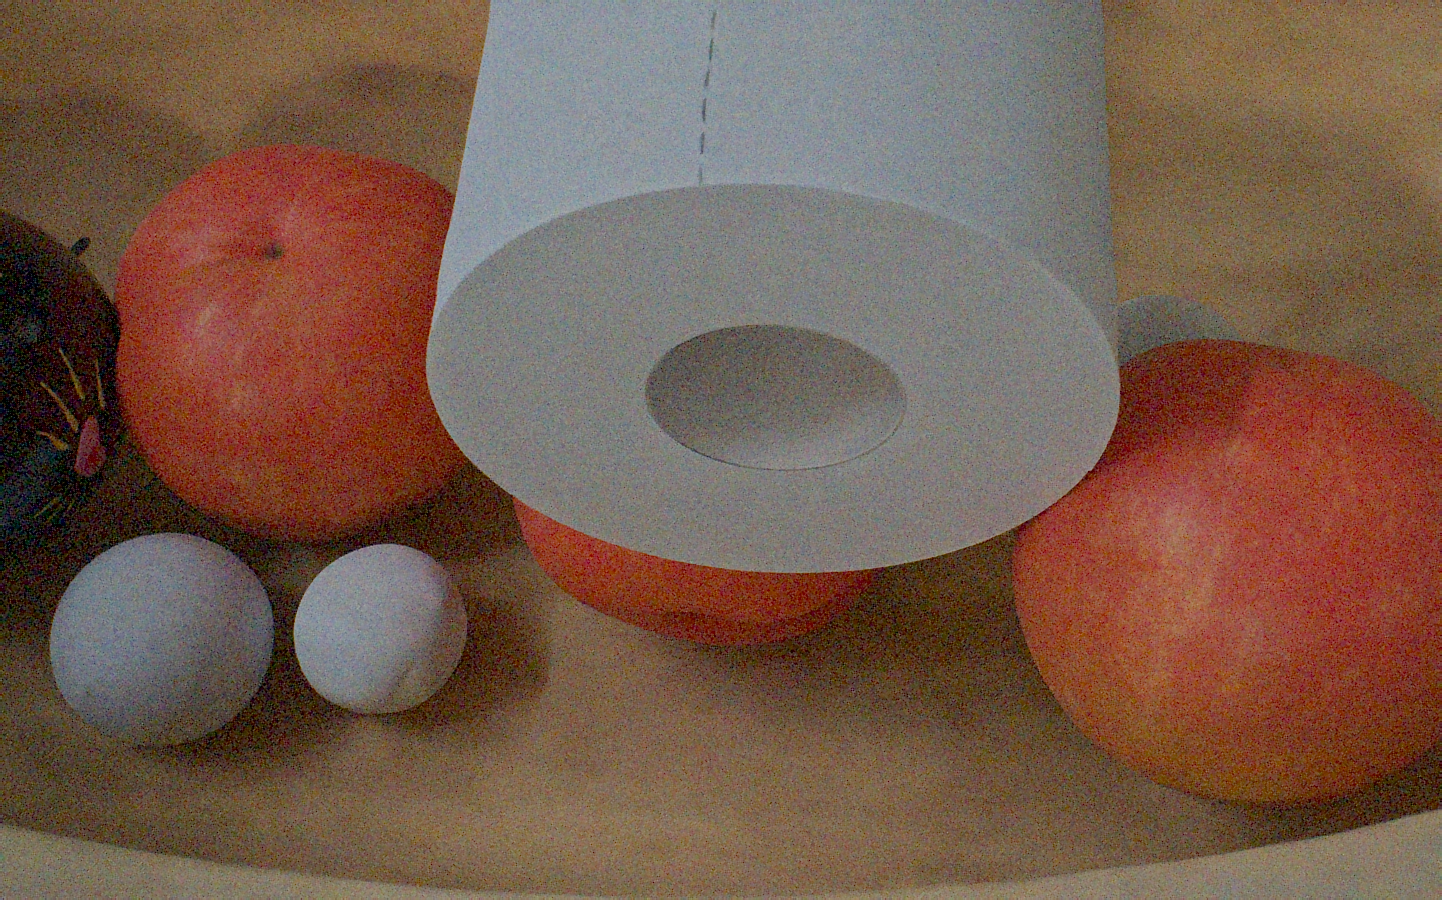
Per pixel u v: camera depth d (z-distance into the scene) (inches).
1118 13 19.14
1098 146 13.54
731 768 17.52
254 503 17.36
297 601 18.64
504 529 19.07
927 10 12.59
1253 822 16.42
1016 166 12.32
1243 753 13.61
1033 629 14.38
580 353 12.79
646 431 13.46
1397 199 18.95
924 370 12.91
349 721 17.88
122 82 19.74
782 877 16.82
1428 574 13.34
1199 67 19.20
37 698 17.78
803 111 11.83
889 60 12.23
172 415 16.88
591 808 17.32
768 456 13.87
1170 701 13.53
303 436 16.89
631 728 17.80
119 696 16.55
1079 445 13.55
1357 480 13.35
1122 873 13.51
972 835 17.01
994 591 18.50
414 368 17.19
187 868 13.62
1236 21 18.84
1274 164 19.37
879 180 11.68
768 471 13.84
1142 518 13.48
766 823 17.22
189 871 13.61
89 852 13.69
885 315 12.47
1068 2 13.75
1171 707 13.55
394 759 17.63
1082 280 12.46
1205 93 19.32
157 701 16.61
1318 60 18.78
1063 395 13.11
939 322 12.52
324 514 17.55
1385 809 15.76
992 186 12.08
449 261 12.65
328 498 17.35
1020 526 14.57
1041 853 16.73
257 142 20.27
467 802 17.40
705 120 11.80
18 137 19.66
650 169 11.67
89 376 17.17
